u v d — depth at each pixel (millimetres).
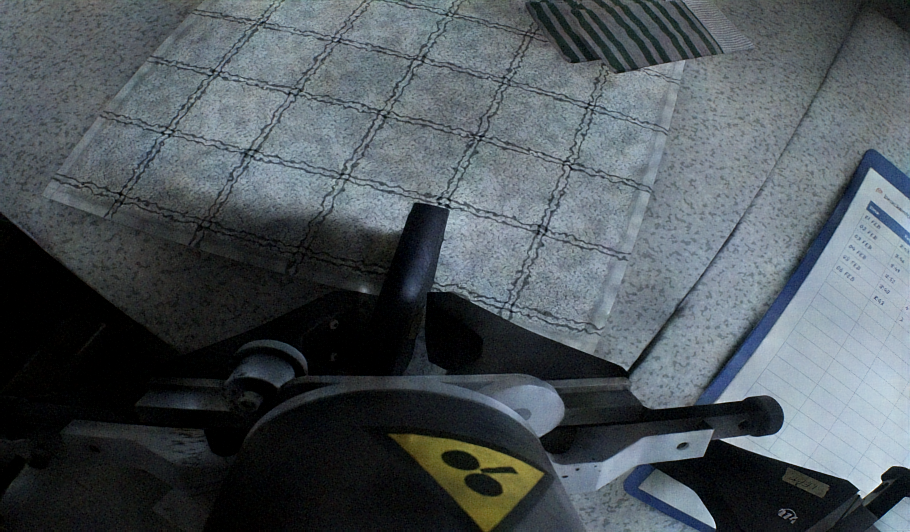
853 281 264
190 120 244
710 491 122
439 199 247
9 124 235
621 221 255
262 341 101
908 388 249
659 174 271
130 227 229
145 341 1036
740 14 322
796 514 105
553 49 282
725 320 251
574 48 277
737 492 114
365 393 76
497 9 287
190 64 253
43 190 227
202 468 78
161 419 92
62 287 681
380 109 257
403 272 164
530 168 257
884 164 296
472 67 272
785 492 110
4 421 85
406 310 163
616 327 243
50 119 239
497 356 125
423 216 169
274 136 246
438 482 53
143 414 91
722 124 287
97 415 91
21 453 913
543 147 262
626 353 240
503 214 248
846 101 311
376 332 161
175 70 251
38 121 237
